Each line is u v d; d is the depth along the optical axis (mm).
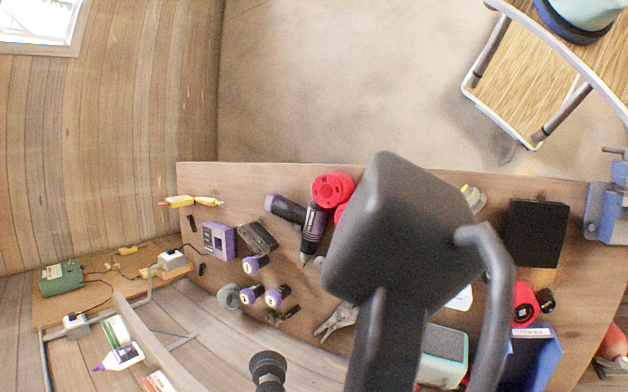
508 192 408
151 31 1453
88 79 1119
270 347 724
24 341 367
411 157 1321
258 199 781
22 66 665
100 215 1312
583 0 139
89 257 1140
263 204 771
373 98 1396
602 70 192
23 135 771
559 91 715
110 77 1263
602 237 252
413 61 1233
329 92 1545
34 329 435
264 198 766
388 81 1331
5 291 531
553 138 860
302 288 727
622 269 227
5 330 350
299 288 734
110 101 1302
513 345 393
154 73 1566
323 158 1628
